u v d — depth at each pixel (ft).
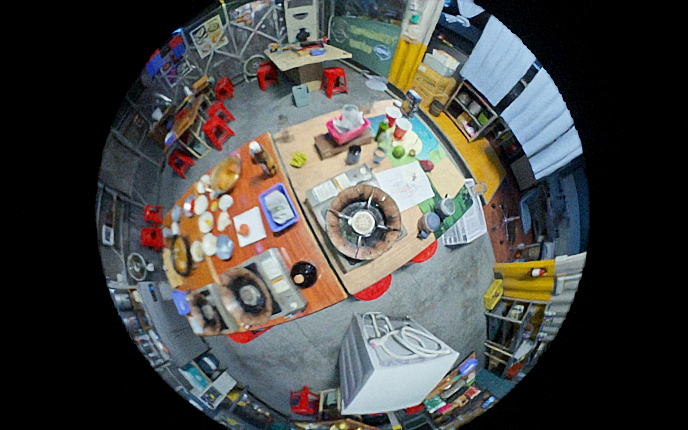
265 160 1.896
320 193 1.978
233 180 2.104
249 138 5.346
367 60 5.582
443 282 4.388
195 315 1.269
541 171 1.418
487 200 4.365
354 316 3.807
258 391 2.323
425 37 2.026
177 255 1.706
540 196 4.098
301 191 2.288
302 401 1.940
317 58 3.630
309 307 1.955
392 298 4.239
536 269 1.664
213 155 5.116
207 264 1.943
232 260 2.025
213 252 1.889
